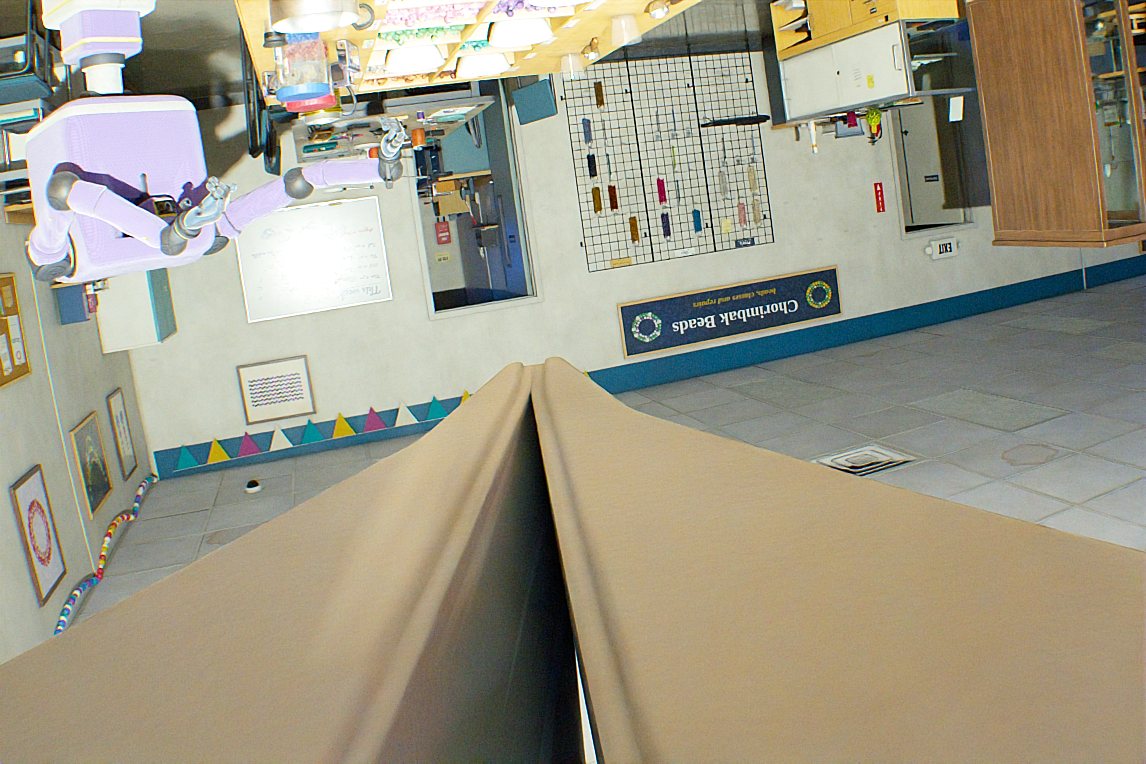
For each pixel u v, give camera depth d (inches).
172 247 79.38
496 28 76.44
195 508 248.53
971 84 394.67
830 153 370.09
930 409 261.89
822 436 250.86
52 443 183.27
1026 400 253.40
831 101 240.96
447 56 87.23
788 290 364.40
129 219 77.74
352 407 307.82
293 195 101.72
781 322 363.74
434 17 70.79
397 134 94.94
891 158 380.51
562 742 2.44
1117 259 429.96
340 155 246.94
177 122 93.73
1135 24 232.37
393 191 310.86
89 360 229.13
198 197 95.16
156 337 250.94
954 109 218.71
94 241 84.47
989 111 190.76
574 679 2.97
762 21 311.49
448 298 501.67
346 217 305.01
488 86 345.51
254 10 56.15
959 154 397.91
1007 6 179.84
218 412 291.61
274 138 204.59
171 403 285.88
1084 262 421.72
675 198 342.00
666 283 347.00
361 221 306.86
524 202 326.75
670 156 340.82
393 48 78.13
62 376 200.71
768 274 361.80
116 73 92.65
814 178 367.80
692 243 350.19
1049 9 169.26
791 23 261.98
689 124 348.35
